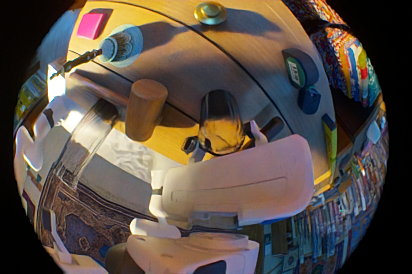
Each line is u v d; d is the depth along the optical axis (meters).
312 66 0.092
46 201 0.297
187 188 0.149
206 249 0.073
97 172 0.979
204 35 0.138
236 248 0.075
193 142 0.289
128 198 1.086
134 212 1.010
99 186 0.924
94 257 0.395
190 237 0.097
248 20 0.107
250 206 0.086
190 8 0.100
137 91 0.153
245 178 0.109
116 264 0.067
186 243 0.087
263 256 1.609
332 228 1.042
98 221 0.689
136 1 0.073
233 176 0.119
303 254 1.430
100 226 0.672
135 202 1.114
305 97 0.164
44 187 0.343
